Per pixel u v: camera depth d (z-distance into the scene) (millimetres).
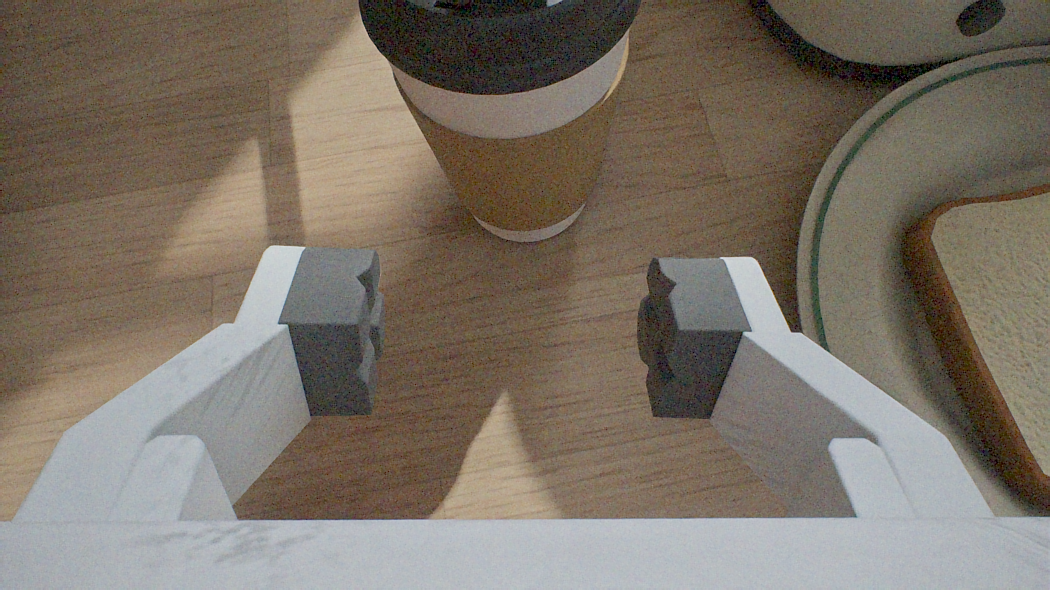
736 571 51
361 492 204
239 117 263
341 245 238
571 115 162
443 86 145
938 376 203
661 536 53
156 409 68
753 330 84
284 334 80
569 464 205
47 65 278
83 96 271
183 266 238
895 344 200
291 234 241
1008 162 229
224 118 263
